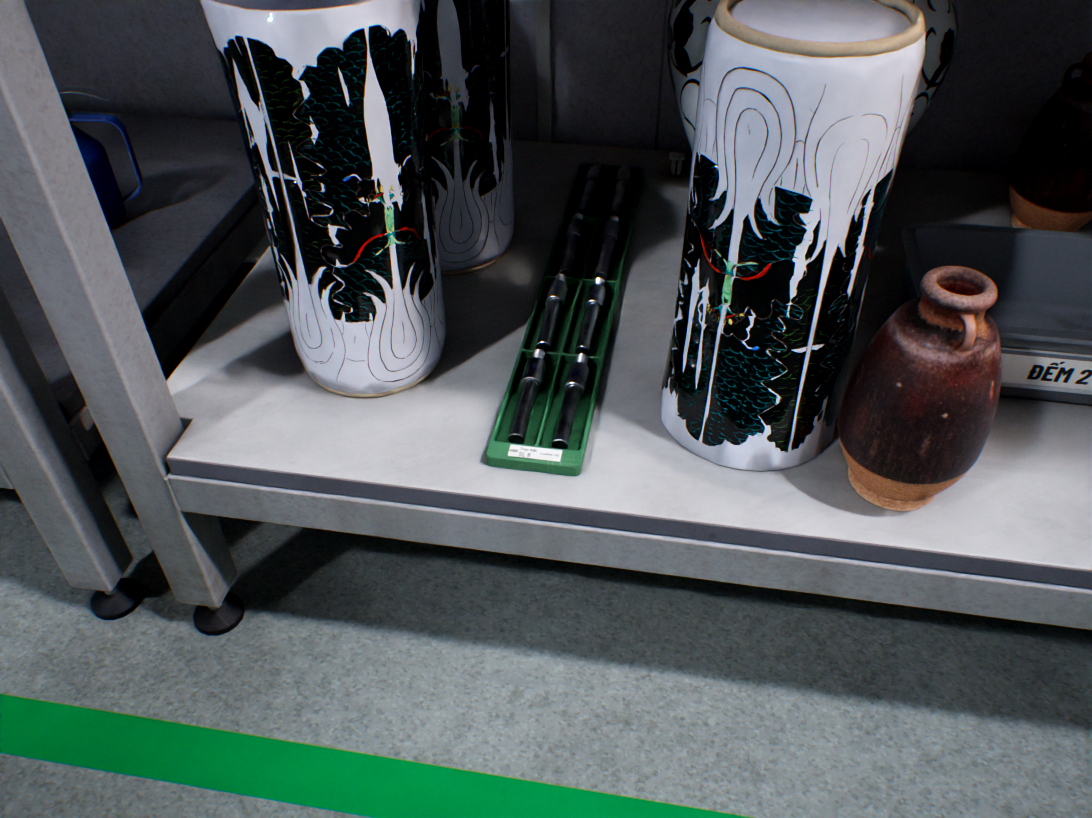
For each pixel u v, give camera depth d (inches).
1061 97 31.45
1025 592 23.44
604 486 24.93
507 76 29.61
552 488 24.90
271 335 30.25
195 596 30.40
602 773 27.91
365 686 30.23
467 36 27.30
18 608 32.73
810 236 20.61
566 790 27.49
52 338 30.24
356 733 28.98
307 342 26.73
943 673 30.39
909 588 24.09
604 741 28.69
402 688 30.16
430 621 32.14
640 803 27.17
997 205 36.26
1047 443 26.03
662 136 41.20
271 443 26.34
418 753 28.45
